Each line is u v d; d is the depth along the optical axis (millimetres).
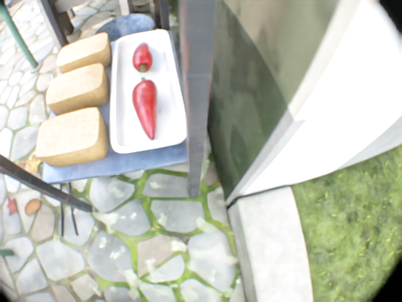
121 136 420
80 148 352
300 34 138
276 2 152
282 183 466
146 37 541
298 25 136
